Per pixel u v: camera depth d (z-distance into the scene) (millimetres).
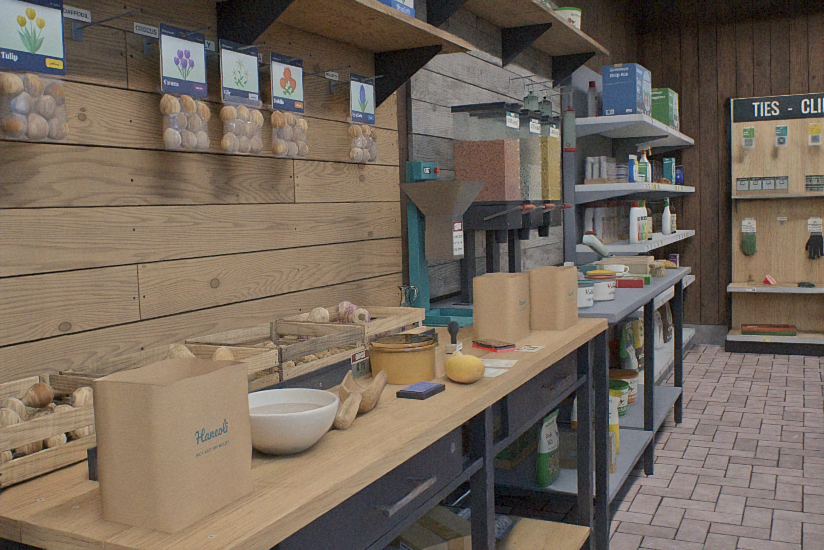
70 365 1510
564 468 3011
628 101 4518
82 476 1097
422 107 2887
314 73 2144
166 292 1739
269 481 1061
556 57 4325
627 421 3626
